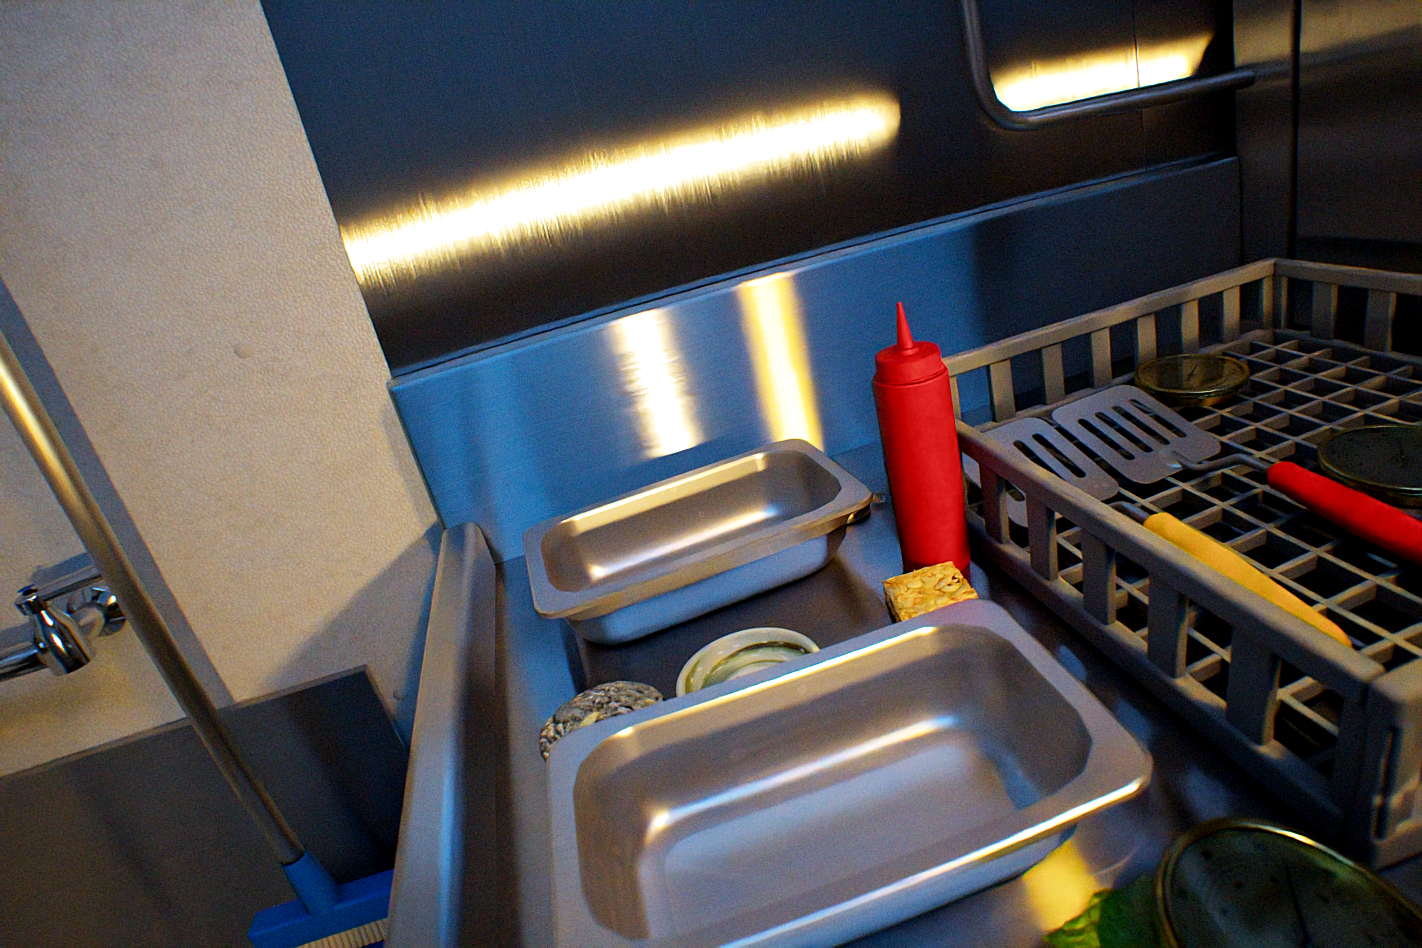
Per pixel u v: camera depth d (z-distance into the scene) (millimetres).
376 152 678
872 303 796
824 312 787
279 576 779
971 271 811
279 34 628
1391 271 676
